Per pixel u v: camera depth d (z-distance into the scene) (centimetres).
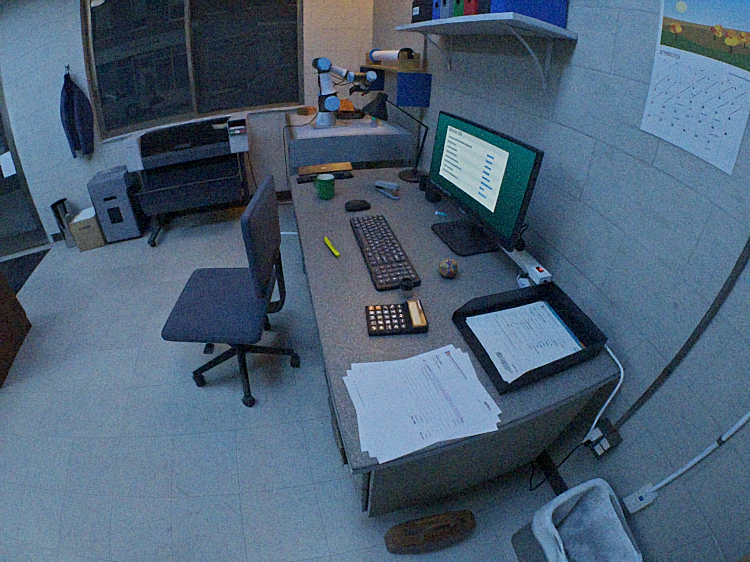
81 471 98.6
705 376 51.2
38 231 245.7
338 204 141.9
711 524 38.5
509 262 110.0
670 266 61.4
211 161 244.2
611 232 79.6
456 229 124.6
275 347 157.9
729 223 43.5
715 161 43.6
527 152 80.1
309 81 258.3
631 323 75.5
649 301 69.0
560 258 102.5
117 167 237.6
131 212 244.0
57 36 151.2
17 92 159.9
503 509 104.6
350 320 86.3
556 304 90.7
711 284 50.0
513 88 106.6
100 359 152.4
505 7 66.1
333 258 108.8
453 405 65.9
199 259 235.7
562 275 102.6
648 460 65.9
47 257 235.9
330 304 91.0
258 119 266.7
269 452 124.5
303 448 127.4
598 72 68.9
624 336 78.3
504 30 88.9
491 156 94.3
